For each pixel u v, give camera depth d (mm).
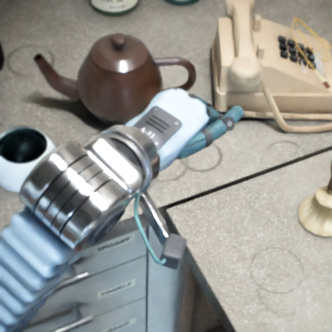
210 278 1089
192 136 691
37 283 617
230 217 1158
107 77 1169
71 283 1200
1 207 1143
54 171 577
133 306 1448
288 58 1271
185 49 1388
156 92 1214
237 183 1215
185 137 684
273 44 1274
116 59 1167
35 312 686
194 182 1196
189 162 1221
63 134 1241
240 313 1057
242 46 1212
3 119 1252
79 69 1223
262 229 1148
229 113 728
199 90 1324
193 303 1407
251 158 1235
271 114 1279
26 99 1284
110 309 1414
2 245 619
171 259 632
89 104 1206
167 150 670
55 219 582
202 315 1418
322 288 1090
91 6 1438
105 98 1184
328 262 1119
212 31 1423
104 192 580
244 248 1125
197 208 1165
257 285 1087
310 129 1270
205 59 1374
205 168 1216
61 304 1320
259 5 1479
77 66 1342
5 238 612
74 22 1413
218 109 1287
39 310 1301
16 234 611
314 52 1303
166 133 672
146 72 1188
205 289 1107
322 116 1290
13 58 1343
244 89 1261
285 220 1161
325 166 1234
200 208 1165
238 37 1225
